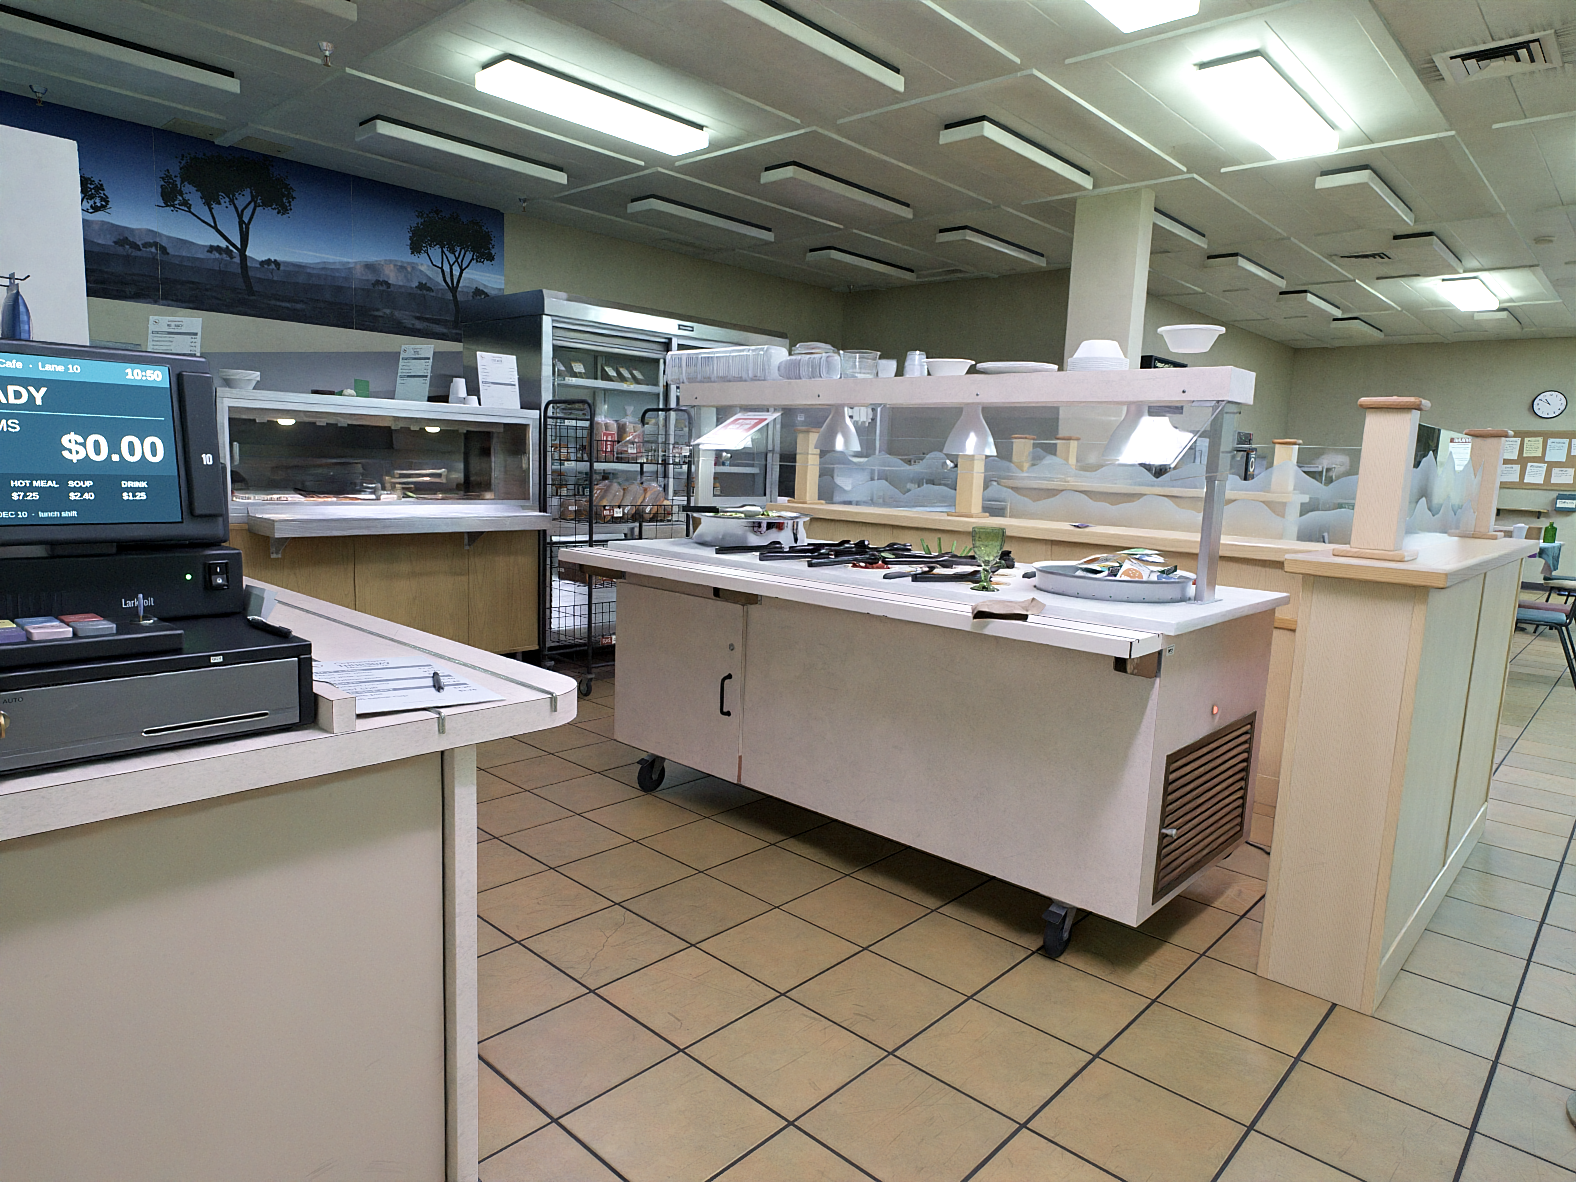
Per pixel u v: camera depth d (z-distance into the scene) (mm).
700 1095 1877
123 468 1219
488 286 7370
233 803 1195
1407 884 2434
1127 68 4311
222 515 1296
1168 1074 2003
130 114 5490
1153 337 9911
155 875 1141
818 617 2906
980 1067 2000
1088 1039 2114
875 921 2617
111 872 1108
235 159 6027
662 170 6113
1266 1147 1797
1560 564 11573
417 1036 1422
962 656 2572
